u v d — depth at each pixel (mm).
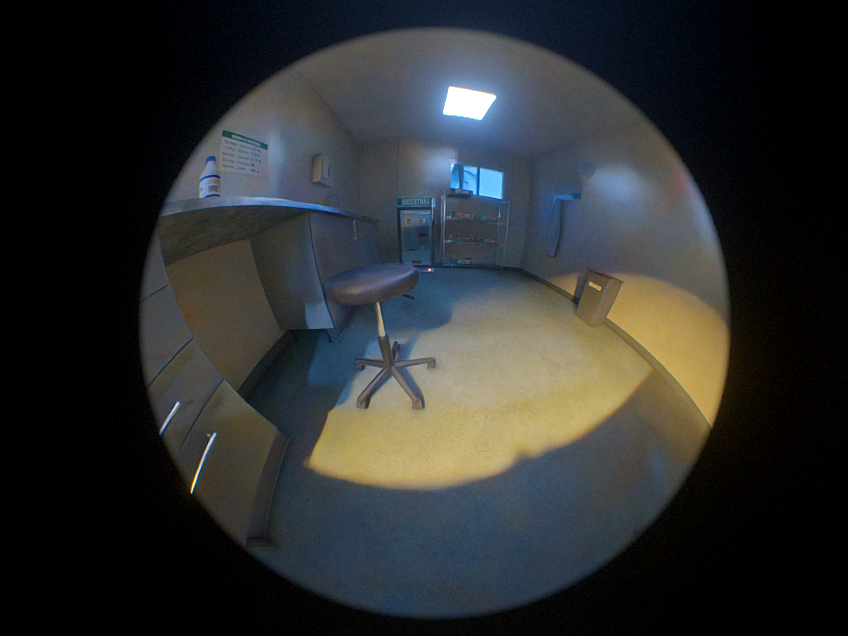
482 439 498
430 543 168
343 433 485
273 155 326
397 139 1534
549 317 1362
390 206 2313
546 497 244
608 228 948
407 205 1937
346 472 351
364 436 492
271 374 657
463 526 218
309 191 902
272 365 721
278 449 303
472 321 1270
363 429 518
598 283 1049
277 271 631
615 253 958
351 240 1061
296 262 635
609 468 216
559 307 1597
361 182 1960
